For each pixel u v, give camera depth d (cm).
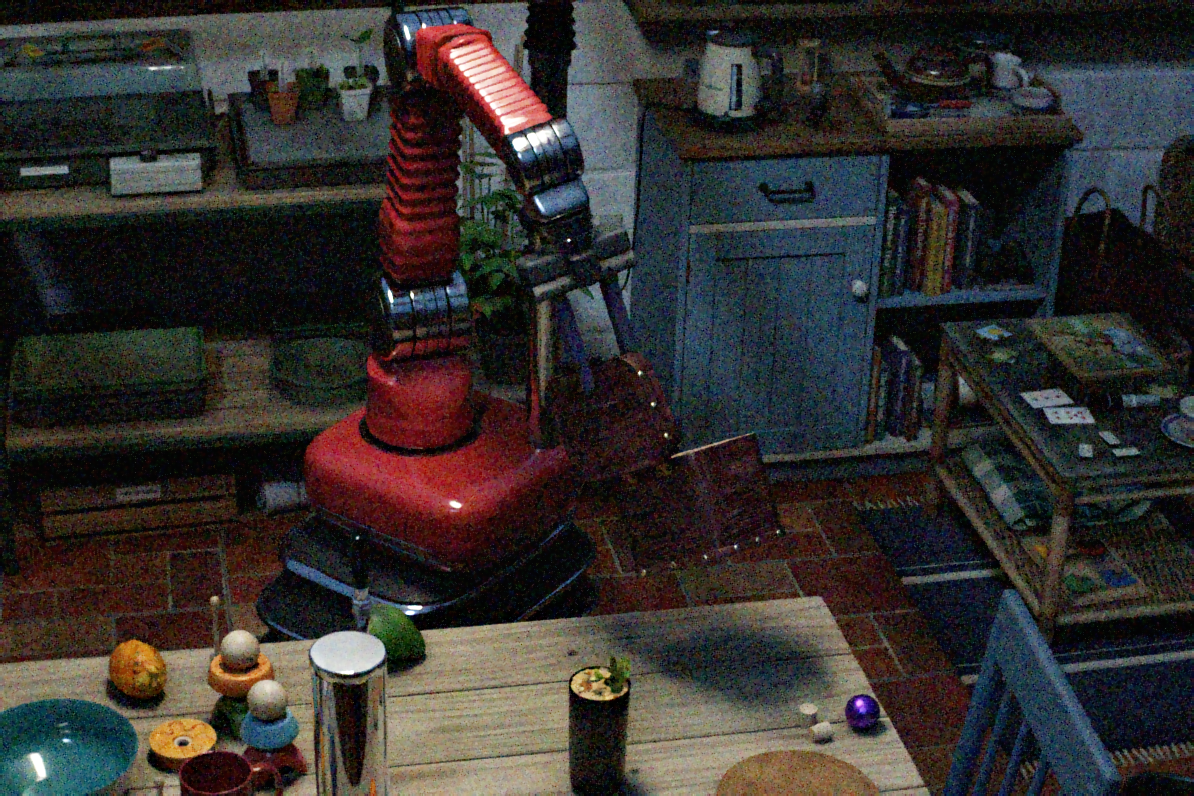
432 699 267.3
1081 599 407.3
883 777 255.5
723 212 441.5
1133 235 487.6
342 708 213.4
